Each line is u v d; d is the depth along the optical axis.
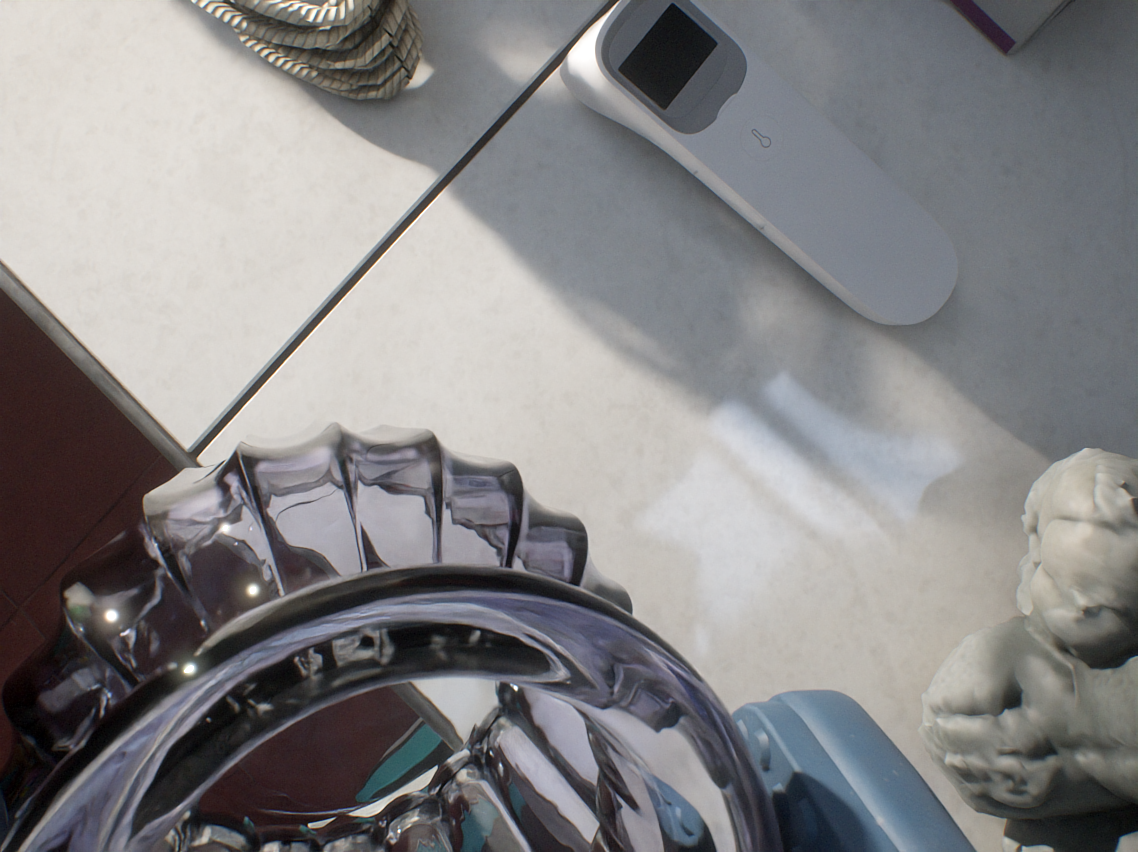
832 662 0.255
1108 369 0.258
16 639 1.231
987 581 0.254
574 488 0.266
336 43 0.244
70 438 1.259
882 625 0.255
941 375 0.262
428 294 0.276
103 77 0.293
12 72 0.295
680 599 0.260
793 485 0.261
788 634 0.256
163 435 0.276
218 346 0.279
